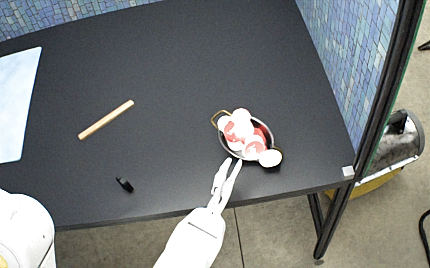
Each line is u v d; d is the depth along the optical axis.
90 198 1.117
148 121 1.239
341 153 1.112
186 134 1.199
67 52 1.456
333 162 1.100
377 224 1.775
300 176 1.089
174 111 1.249
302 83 1.257
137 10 1.537
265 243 1.796
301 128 1.170
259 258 1.761
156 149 1.182
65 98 1.330
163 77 1.328
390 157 1.633
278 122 1.189
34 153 1.222
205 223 0.853
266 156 1.095
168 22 1.475
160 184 1.120
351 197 1.762
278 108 1.215
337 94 1.190
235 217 1.892
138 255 1.823
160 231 1.878
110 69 1.377
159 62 1.367
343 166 1.090
